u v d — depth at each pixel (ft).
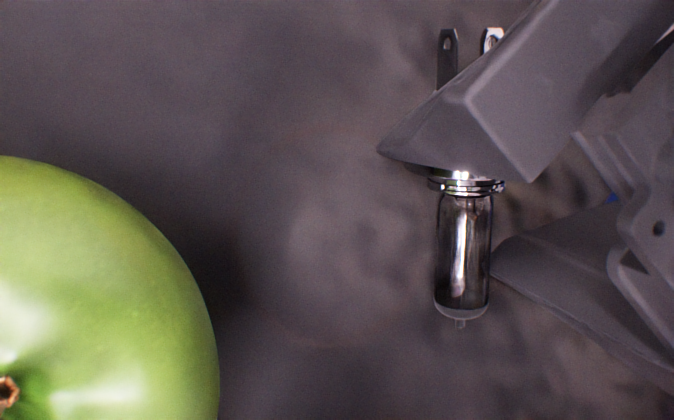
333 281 0.604
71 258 0.284
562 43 0.338
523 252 0.615
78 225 0.296
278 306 0.576
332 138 0.611
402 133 0.543
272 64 0.584
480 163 0.384
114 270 0.293
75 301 0.279
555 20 0.334
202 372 0.323
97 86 0.508
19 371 0.278
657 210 0.304
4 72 0.476
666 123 0.296
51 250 0.281
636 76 0.839
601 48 0.347
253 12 0.577
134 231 0.322
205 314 0.350
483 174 0.396
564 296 0.540
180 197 0.537
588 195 0.783
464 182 0.573
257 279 0.567
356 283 0.617
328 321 0.600
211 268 0.547
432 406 0.654
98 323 0.283
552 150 0.348
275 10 0.588
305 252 0.591
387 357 0.630
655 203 0.303
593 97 0.351
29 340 0.271
